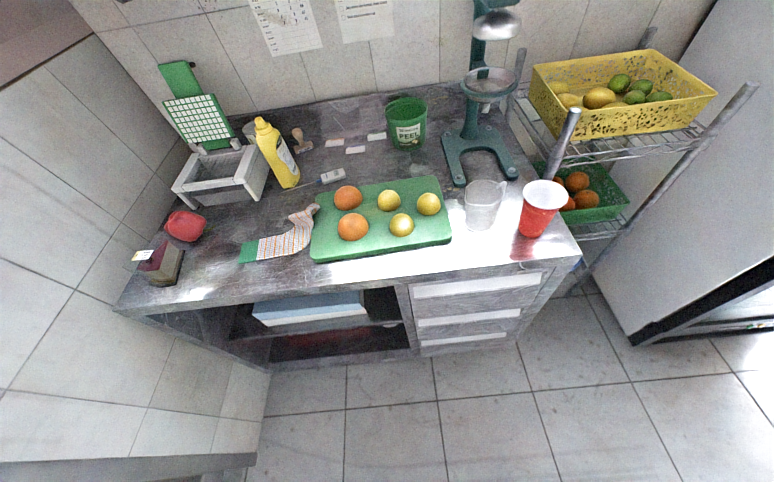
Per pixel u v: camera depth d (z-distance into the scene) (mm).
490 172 748
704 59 776
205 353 954
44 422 538
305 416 1215
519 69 819
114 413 658
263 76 835
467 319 846
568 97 721
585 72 806
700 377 1129
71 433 576
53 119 614
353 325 940
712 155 786
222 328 946
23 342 523
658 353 1197
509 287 680
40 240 566
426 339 962
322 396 1254
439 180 754
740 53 695
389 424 1161
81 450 588
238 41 762
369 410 1200
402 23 755
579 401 1130
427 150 837
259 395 1225
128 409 689
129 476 666
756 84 565
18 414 506
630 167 1073
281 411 1239
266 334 958
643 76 796
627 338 1245
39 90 596
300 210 749
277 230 716
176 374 834
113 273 695
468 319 846
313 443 1154
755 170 695
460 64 846
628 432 1055
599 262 1109
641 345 1168
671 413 1073
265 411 1246
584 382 1167
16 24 572
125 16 703
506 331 952
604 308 1334
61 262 595
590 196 947
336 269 623
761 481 939
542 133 1059
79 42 687
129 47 755
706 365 1151
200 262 682
